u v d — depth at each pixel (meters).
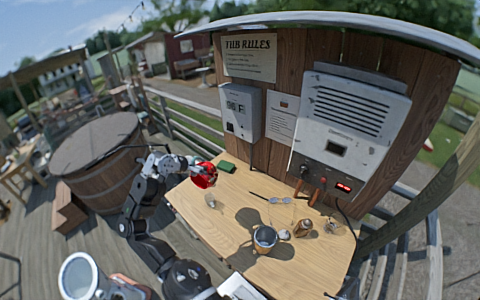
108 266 1.029
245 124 0.754
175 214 1.569
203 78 5.428
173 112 2.239
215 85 5.580
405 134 0.347
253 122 0.715
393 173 0.421
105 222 1.442
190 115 3.649
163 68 9.059
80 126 3.473
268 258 0.555
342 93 0.352
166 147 1.687
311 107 0.438
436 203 0.371
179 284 0.237
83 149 1.278
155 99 4.950
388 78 0.265
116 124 1.701
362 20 0.220
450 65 0.174
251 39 0.574
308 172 0.561
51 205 1.498
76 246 1.112
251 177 0.946
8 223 0.968
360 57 0.356
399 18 13.100
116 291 0.670
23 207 1.319
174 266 0.278
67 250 1.038
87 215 1.446
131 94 2.717
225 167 0.985
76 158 1.158
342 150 0.425
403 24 0.207
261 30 0.527
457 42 0.115
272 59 0.565
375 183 0.490
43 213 1.348
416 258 0.780
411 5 10.167
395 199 1.401
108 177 1.315
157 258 0.288
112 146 1.291
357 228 0.588
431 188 0.402
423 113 0.282
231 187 0.893
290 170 0.623
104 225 1.407
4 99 16.250
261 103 0.706
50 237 1.093
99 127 1.677
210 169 0.576
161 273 0.265
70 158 1.165
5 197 1.351
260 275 0.498
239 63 0.681
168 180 2.036
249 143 0.864
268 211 0.748
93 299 0.517
